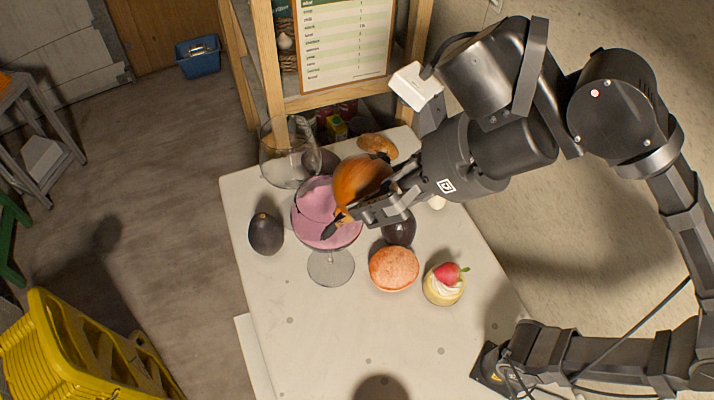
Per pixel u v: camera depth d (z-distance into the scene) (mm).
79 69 2073
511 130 245
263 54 713
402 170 342
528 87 214
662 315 458
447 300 639
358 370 598
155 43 2260
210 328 1455
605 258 557
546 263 718
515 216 779
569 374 416
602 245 557
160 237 1678
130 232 1685
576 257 627
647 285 479
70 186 1832
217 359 1386
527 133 237
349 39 751
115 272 1563
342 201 412
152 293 1521
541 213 692
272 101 822
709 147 330
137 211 1754
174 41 2316
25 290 1466
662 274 447
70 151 1790
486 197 868
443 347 623
